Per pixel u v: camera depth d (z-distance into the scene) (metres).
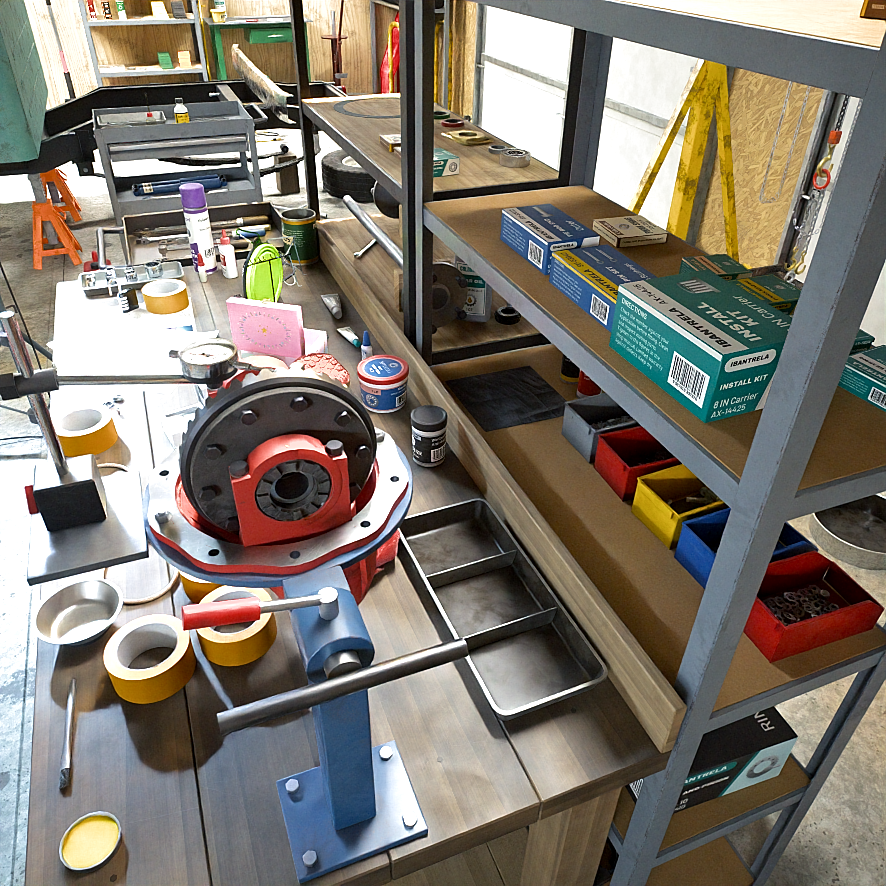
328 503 0.753
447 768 0.906
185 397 1.581
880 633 1.088
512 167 1.685
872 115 0.538
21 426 3.013
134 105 4.853
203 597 1.100
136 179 4.134
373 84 7.829
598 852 1.166
